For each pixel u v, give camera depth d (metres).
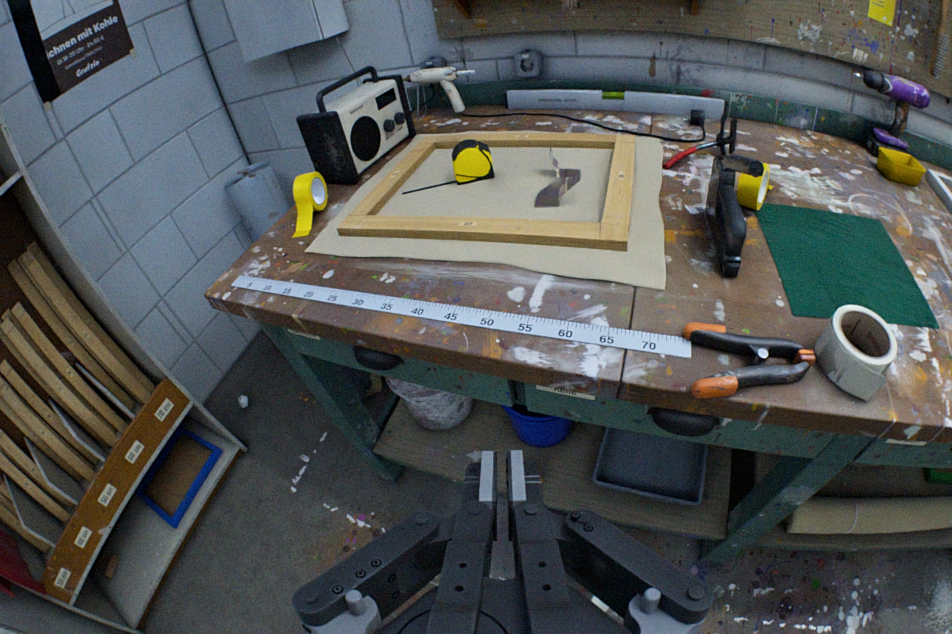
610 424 0.603
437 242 0.674
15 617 0.400
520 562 0.117
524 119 1.029
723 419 0.506
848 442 0.450
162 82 1.184
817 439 0.466
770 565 0.902
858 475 0.808
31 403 0.822
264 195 1.495
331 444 1.433
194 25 1.226
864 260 0.501
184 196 1.416
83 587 0.826
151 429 1.044
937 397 0.321
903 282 0.455
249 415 1.570
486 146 0.778
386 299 0.591
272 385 1.673
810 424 0.380
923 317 0.403
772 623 0.781
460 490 1.255
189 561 1.115
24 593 0.523
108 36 0.896
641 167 0.766
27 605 0.490
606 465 1.003
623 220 0.617
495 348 0.500
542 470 1.027
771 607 0.815
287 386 1.659
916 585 0.655
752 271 0.526
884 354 0.349
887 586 0.706
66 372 0.933
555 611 0.091
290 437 1.473
